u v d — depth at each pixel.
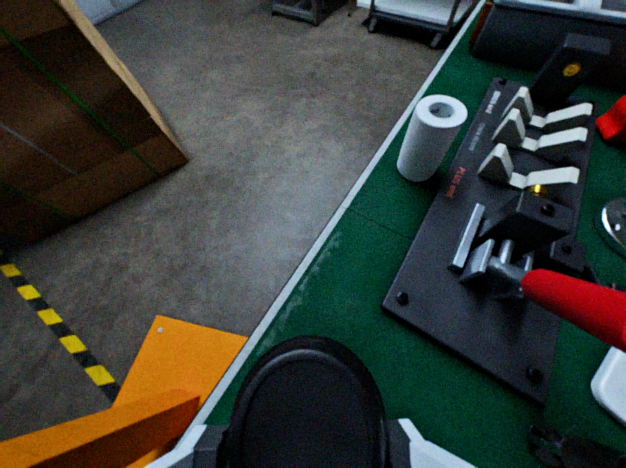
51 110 0.899
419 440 0.090
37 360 0.937
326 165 1.310
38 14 0.727
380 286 0.210
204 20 2.238
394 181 0.262
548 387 0.161
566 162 0.245
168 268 1.084
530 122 0.268
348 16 2.087
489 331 0.178
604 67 0.298
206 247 1.122
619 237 0.207
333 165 1.307
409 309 0.189
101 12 2.337
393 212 0.244
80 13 1.059
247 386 0.093
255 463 0.083
